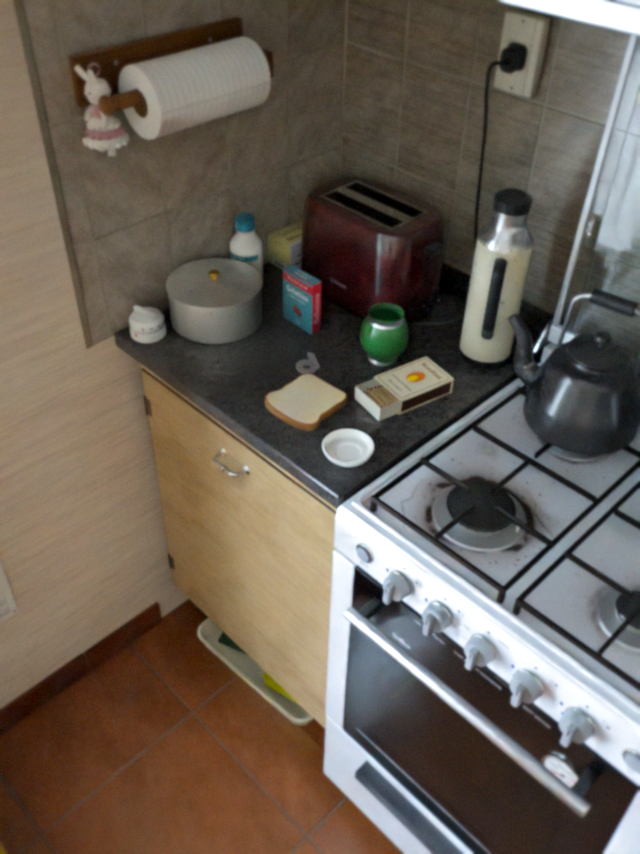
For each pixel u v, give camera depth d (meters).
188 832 1.692
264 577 1.593
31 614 1.732
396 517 1.156
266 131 1.548
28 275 1.335
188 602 2.121
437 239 1.482
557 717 1.043
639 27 0.715
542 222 1.446
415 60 1.486
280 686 1.932
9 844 1.670
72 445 1.582
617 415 1.203
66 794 1.746
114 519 1.773
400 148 1.603
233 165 1.530
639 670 1.008
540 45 1.278
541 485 1.246
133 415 1.660
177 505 1.746
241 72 1.278
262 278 1.630
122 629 1.970
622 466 1.282
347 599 1.294
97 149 1.314
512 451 1.261
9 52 1.147
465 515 1.149
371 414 1.352
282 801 1.742
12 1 1.119
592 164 1.331
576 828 1.122
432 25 1.428
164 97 1.200
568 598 1.088
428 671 1.133
